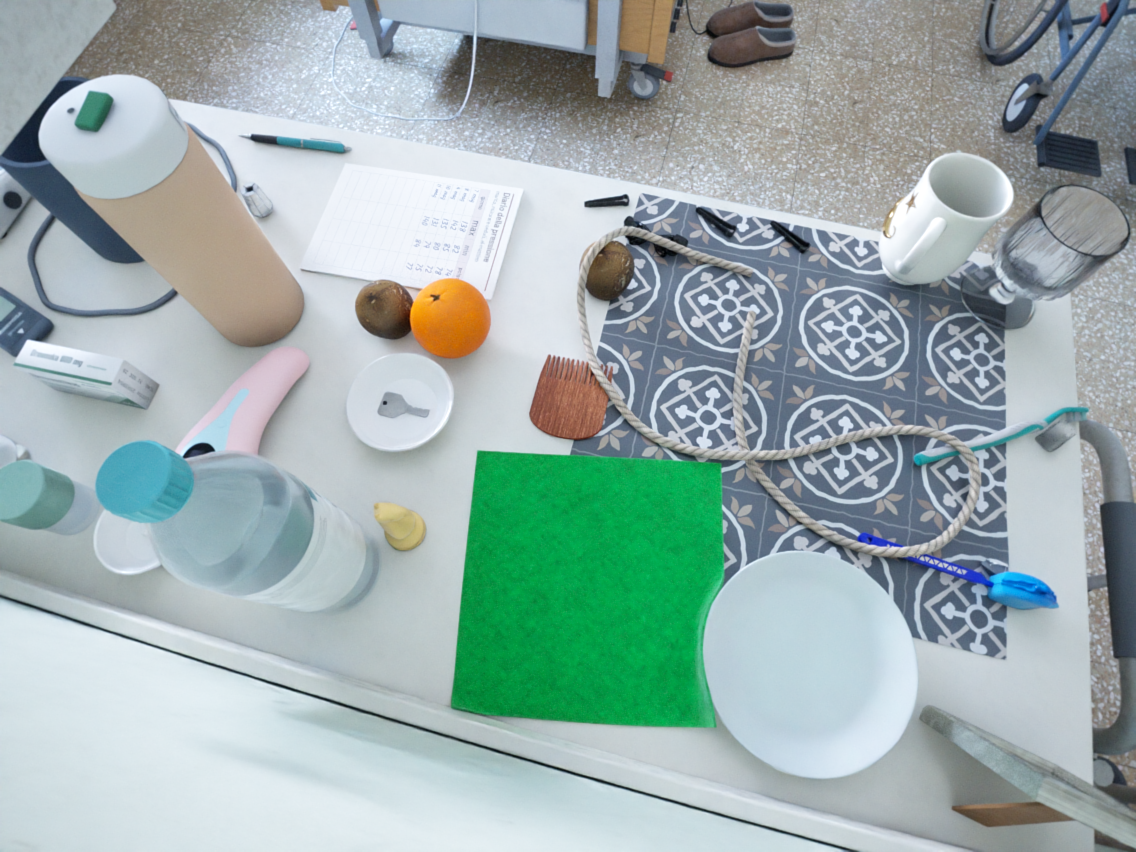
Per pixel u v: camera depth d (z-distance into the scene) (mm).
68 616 469
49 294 639
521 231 661
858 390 586
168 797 183
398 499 552
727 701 473
